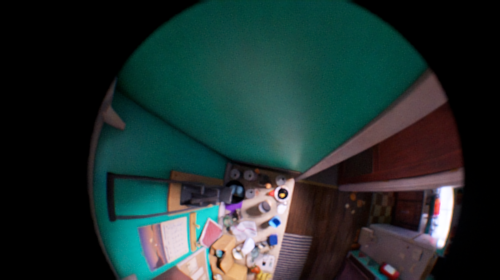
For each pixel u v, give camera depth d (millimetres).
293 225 1596
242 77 103
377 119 102
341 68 63
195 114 195
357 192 1583
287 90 122
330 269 1440
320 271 1452
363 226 1499
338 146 252
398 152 482
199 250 455
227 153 584
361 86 73
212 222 590
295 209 1622
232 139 353
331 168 1657
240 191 711
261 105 165
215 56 62
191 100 141
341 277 1233
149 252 133
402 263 381
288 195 741
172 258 243
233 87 122
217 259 628
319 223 1573
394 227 1030
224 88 123
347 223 1536
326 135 219
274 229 746
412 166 331
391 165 567
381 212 1489
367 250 1214
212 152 554
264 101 153
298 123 202
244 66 85
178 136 295
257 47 58
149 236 159
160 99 106
